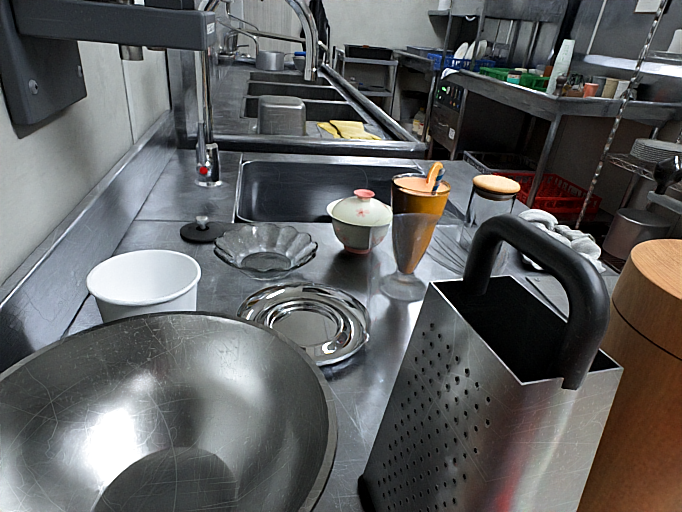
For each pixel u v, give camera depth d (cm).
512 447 19.5
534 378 25.0
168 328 36.0
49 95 42.8
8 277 38.6
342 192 111.7
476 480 20.7
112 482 32.2
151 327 35.6
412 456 26.4
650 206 268.8
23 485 28.2
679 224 253.1
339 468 35.0
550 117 247.3
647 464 27.0
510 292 26.1
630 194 274.5
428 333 24.7
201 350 36.7
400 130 136.2
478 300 26.3
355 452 36.4
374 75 541.3
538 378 24.7
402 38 525.9
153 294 50.3
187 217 73.6
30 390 30.2
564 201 302.4
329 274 61.2
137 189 73.0
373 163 110.7
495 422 19.4
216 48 187.8
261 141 115.3
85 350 33.2
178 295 41.8
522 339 25.6
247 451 34.0
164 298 40.8
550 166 363.0
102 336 33.9
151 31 38.4
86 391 33.4
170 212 74.8
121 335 34.7
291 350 33.6
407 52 500.1
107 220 58.7
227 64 250.8
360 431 38.3
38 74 40.8
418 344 25.7
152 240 65.6
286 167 106.8
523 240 20.1
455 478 22.2
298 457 30.4
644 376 25.9
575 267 17.6
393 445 28.8
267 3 425.4
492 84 304.9
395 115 568.2
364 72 538.0
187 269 48.2
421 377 25.4
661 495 27.1
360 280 60.5
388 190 113.3
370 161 112.0
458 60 416.6
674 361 24.4
